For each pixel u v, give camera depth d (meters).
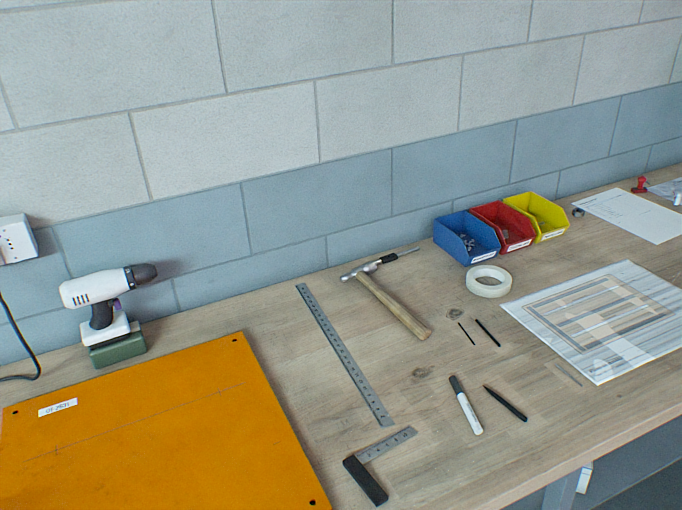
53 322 1.230
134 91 1.079
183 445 0.989
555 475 0.951
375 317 1.301
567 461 0.947
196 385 1.113
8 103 0.997
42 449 0.996
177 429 1.020
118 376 1.146
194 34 1.077
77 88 1.034
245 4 1.092
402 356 1.185
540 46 1.454
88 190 1.129
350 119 1.312
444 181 1.529
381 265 1.488
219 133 1.191
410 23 1.263
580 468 1.080
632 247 1.504
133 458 0.970
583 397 1.065
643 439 1.823
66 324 1.245
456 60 1.362
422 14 1.265
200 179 1.221
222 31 1.097
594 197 1.760
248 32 1.119
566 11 1.437
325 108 1.271
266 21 1.124
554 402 1.058
